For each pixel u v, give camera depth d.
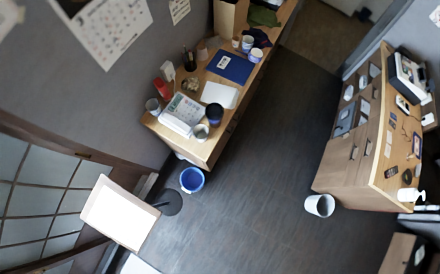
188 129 0.878
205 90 1.000
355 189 0.987
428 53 0.849
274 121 1.853
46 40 0.299
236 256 1.478
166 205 1.600
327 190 1.348
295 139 1.796
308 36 2.238
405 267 0.962
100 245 1.162
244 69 1.023
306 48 2.162
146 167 1.378
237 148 1.775
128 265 1.422
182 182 1.521
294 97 1.935
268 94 1.944
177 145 0.952
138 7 0.526
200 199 1.638
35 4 0.215
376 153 0.864
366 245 1.424
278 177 1.689
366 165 0.931
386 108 0.925
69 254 0.805
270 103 1.912
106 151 0.793
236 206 1.618
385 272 1.186
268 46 1.083
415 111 0.925
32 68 0.298
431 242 1.234
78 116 0.541
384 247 1.385
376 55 1.312
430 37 0.730
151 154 1.321
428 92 0.854
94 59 0.491
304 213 1.580
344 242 1.462
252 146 1.779
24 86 0.296
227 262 1.461
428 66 0.935
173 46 0.882
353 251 1.420
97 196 0.709
